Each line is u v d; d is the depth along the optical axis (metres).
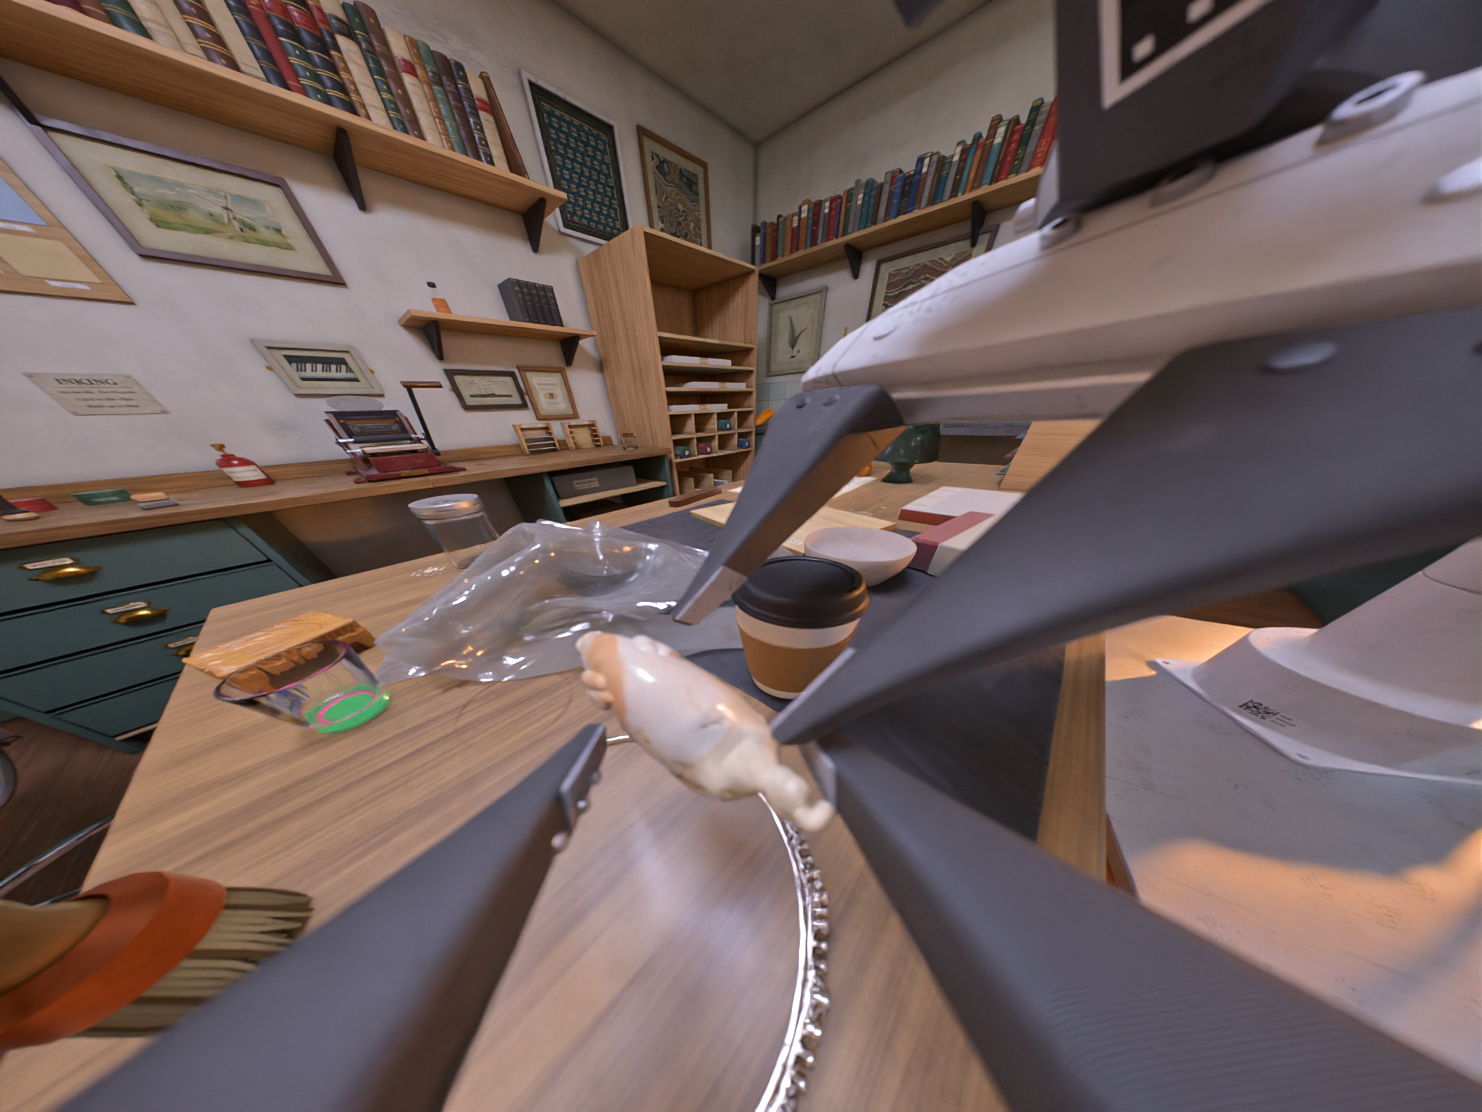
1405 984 0.160
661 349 1.937
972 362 0.073
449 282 1.391
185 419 1.117
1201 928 0.179
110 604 0.862
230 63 0.839
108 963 0.082
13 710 0.833
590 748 0.071
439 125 1.086
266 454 1.261
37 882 0.720
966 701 0.199
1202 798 0.236
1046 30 1.285
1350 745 0.247
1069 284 0.060
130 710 0.959
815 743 0.068
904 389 0.087
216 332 1.088
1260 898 0.188
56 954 0.080
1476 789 0.234
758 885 0.127
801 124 1.832
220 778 0.175
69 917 0.083
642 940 0.115
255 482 1.158
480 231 1.388
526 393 1.743
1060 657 0.229
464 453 1.647
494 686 0.227
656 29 1.368
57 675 0.854
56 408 0.971
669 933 0.116
